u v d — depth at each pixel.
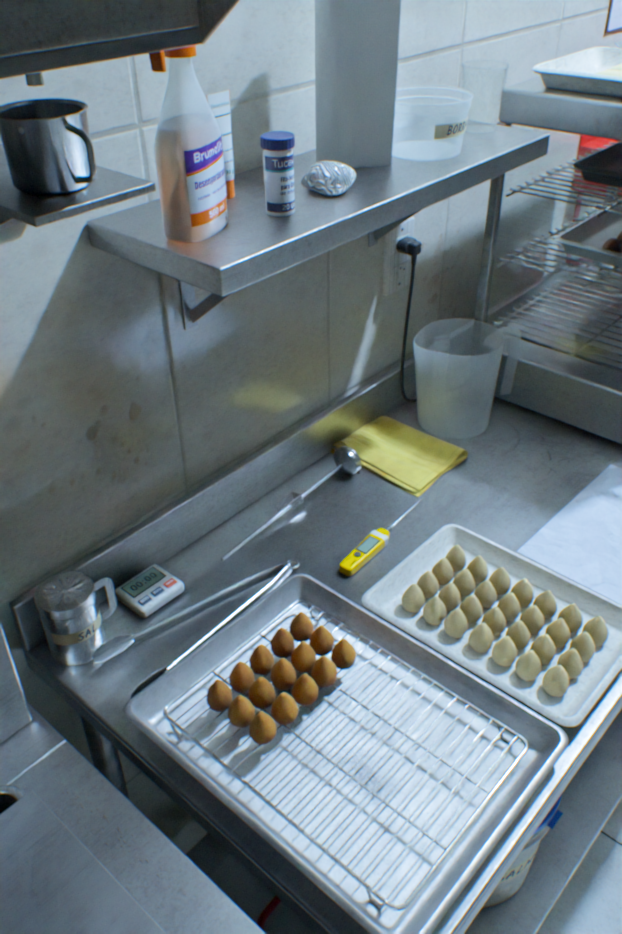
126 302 1.009
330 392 1.416
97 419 1.046
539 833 1.332
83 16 0.551
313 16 1.062
